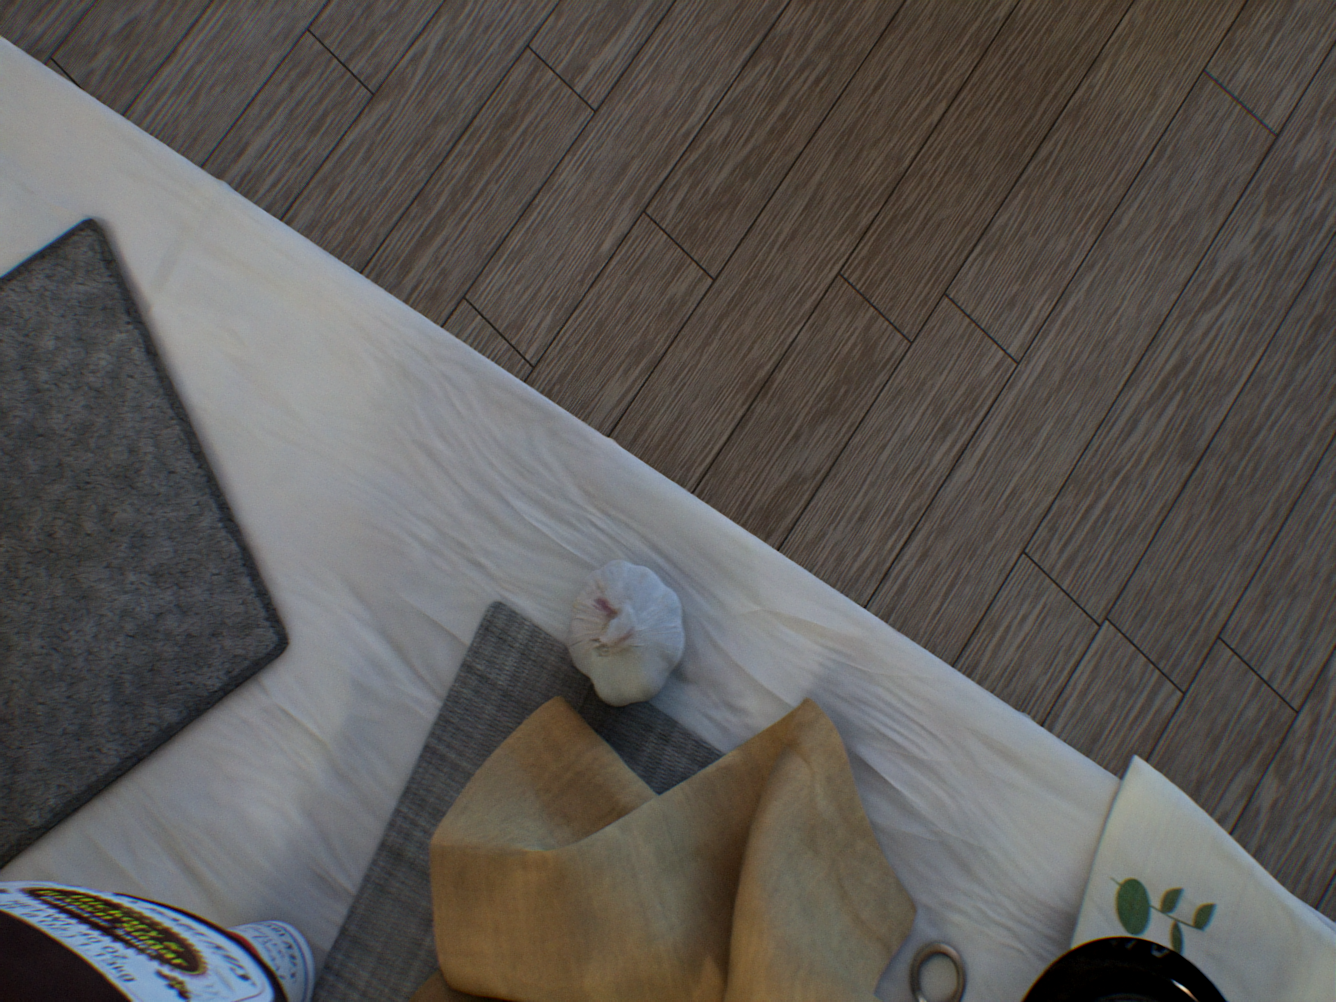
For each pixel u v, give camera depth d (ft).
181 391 1.804
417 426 1.798
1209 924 1.694
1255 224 4.376
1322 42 4.490
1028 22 4.489
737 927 1.522
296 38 4.447
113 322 1.805
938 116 4.427
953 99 4.438
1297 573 4.179
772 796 1.599
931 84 4.446
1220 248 4.360
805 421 4.244
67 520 1.758
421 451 1.792
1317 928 1.695
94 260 1.820
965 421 4.250
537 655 1.741
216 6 4.464
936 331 4.300
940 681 1.748
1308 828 4.046
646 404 4.247
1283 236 4.370
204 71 4.423
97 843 1.701
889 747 1.733
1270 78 4.465
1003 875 1.707
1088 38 4.482
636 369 4.266
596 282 4.314
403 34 4.454
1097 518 4.202
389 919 1.683
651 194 4.368
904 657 1.753
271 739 1.725
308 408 1.802
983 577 4.165
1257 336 4.310
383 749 1.726
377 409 1.802
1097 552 4.183
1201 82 4.459
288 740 1.725
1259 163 4.412
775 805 1.590
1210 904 1.698
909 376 4.273
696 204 4.364
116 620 1.736
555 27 4.465
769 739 1.729
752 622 1.760
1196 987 1.576
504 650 1.742
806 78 4.445
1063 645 4.132
